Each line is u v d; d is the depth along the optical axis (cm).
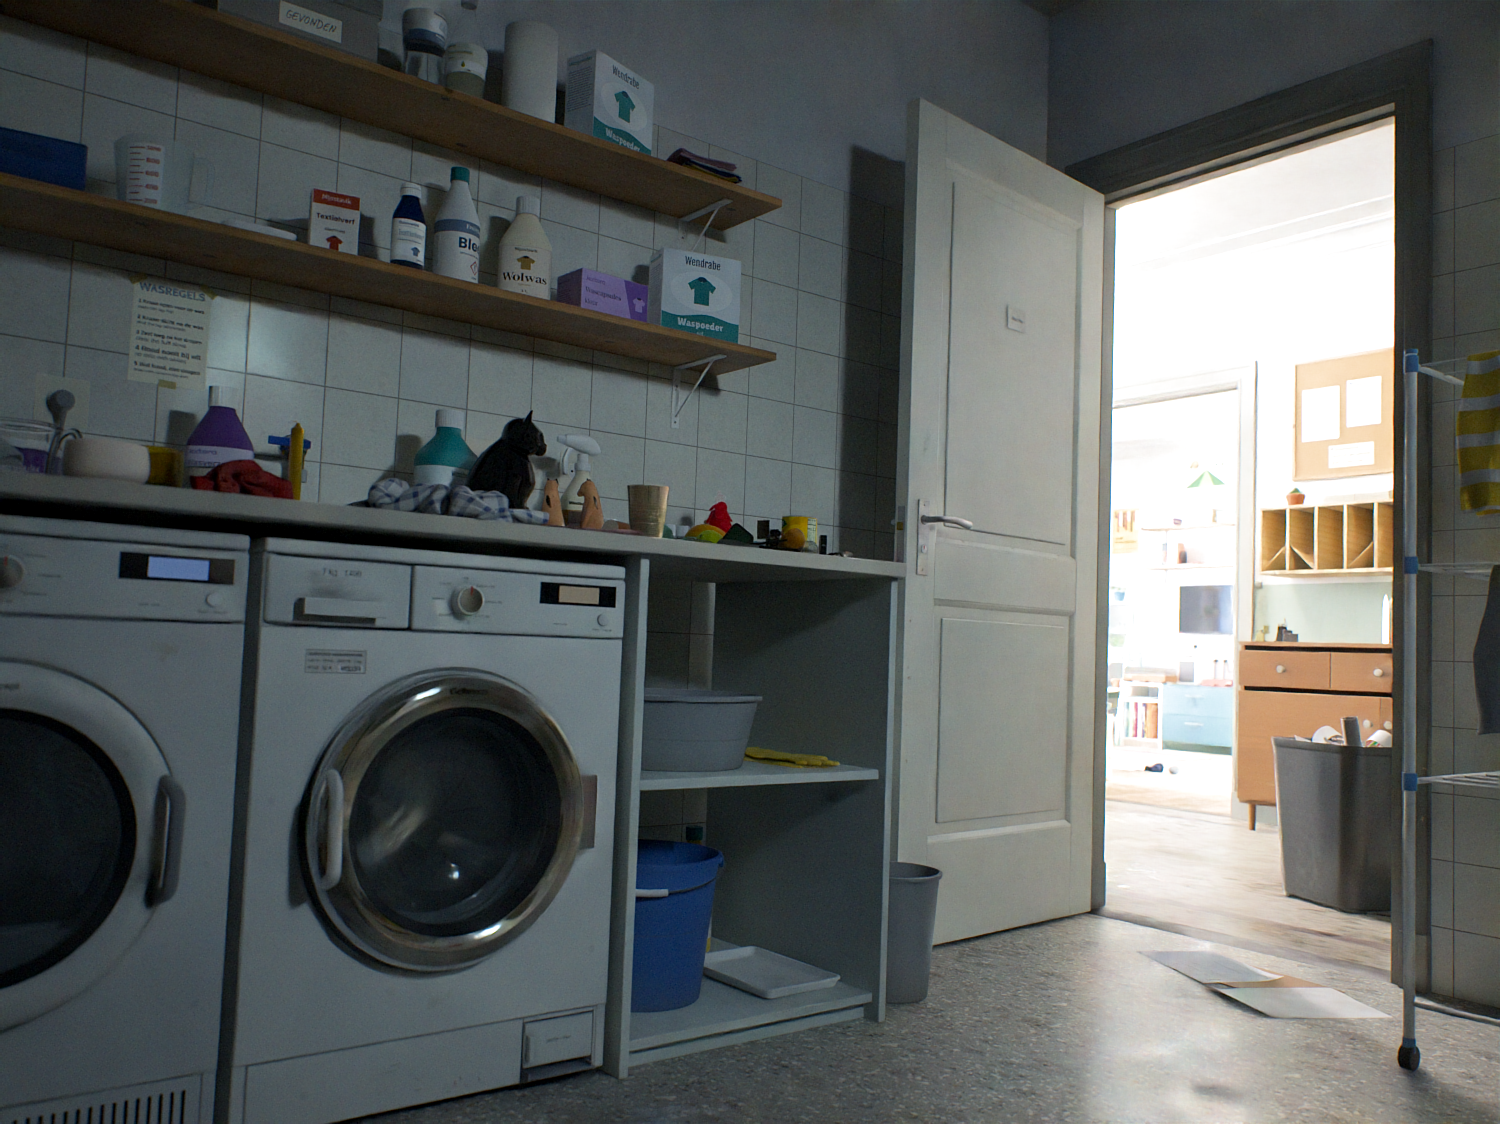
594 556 216.7
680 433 290.5
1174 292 626.0
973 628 312.9
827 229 321.5
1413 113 290.7
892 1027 235.0
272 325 232.5
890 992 250.9
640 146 269.5
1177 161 341.5
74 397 209.0
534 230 252.1
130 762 155.7
